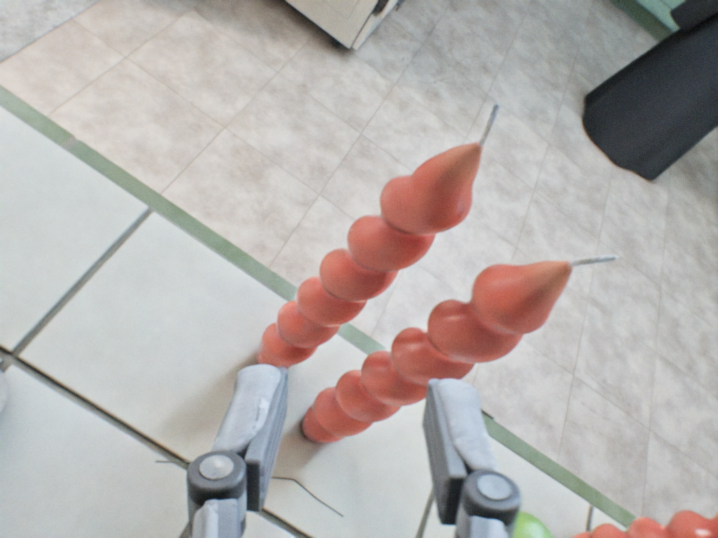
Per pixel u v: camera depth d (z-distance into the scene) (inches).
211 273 13.03
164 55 61.99
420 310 62.04
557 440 62.49
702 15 78.99
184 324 12.20
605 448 65.16
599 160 93.22
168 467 10.80
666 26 125.93
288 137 64.74
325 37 75.75
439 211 7.39
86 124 53.93
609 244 83.74
